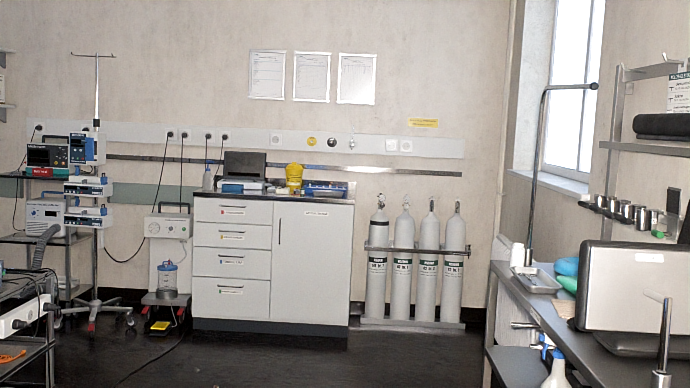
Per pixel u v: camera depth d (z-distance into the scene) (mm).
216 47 4519
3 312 4362
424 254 4468
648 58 2180
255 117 4562
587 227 2684
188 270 4413
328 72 4496
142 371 3486
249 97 4531
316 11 4470
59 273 4730
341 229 4061
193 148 4600
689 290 1239
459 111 4512
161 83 4558
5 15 4542
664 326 1153
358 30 4475
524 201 3750
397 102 4519
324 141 4505
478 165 4548
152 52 4537
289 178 4419
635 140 2251
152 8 4504
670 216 1732
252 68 4520
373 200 4598
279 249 4088
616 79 2294
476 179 4559
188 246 4395
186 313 4536
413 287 4657
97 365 3537
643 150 1959
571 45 3652
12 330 2316
